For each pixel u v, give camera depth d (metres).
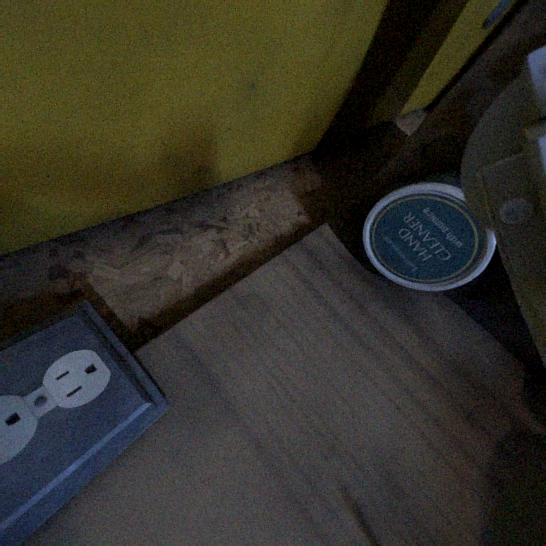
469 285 0.412
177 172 0.318
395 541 0.237
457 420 0.321
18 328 0.243
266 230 0.411
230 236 0.379
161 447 0.210
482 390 0.359
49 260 0.279
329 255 0.387
